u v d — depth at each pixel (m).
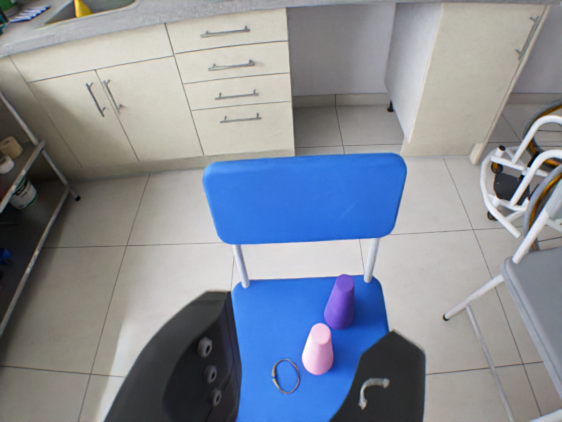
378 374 0.100
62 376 1.161
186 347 0.110
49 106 1.371
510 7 1.033
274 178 0.574
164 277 1.408
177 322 0.124
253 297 0.826
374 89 1.964
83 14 1.301
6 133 1.480
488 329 1.138
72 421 1.059
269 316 0.792
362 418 0.084
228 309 0.148
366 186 0.579
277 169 0.560
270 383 0.696
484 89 1.302
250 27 1.140
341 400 0.661
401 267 1.340
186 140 1.559
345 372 0.697
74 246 1.556
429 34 1.195
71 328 1.285
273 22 1.126
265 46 1.199
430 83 1.298
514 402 0.977
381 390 0.094
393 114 1.967
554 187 1.053
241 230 0.662
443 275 1.296
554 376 0.651
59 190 1.619
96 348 1.226
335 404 0.657
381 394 0.092
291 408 0.660
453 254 1.349
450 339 1.136
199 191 1.702
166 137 1.542
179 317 0.128
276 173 0.566
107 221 1.637
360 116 1.973
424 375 0.104
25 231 1.463
